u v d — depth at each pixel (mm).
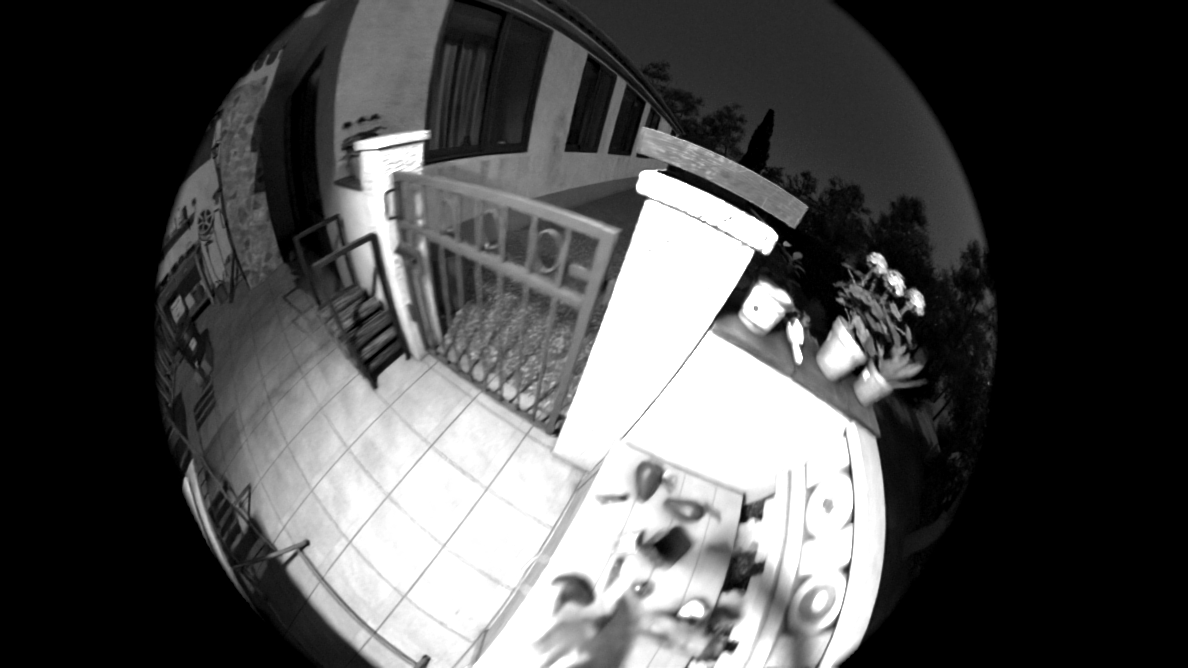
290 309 1276
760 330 460
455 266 1432
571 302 648
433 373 1318
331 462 783
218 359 623
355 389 1097
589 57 1847
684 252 410
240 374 729
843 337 366
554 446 1194
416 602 503
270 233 1277
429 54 723
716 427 620
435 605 524
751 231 318
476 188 567
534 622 100
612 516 558
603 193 4568
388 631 326
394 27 386
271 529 332
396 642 296
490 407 1266
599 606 376
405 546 675
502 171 2033
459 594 599
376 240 821
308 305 1367
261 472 496
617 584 149
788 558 315
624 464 671
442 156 1445
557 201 3224
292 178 1396
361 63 442
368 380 1073
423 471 943
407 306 1091
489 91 1334
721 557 478
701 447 692
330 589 334
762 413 520
